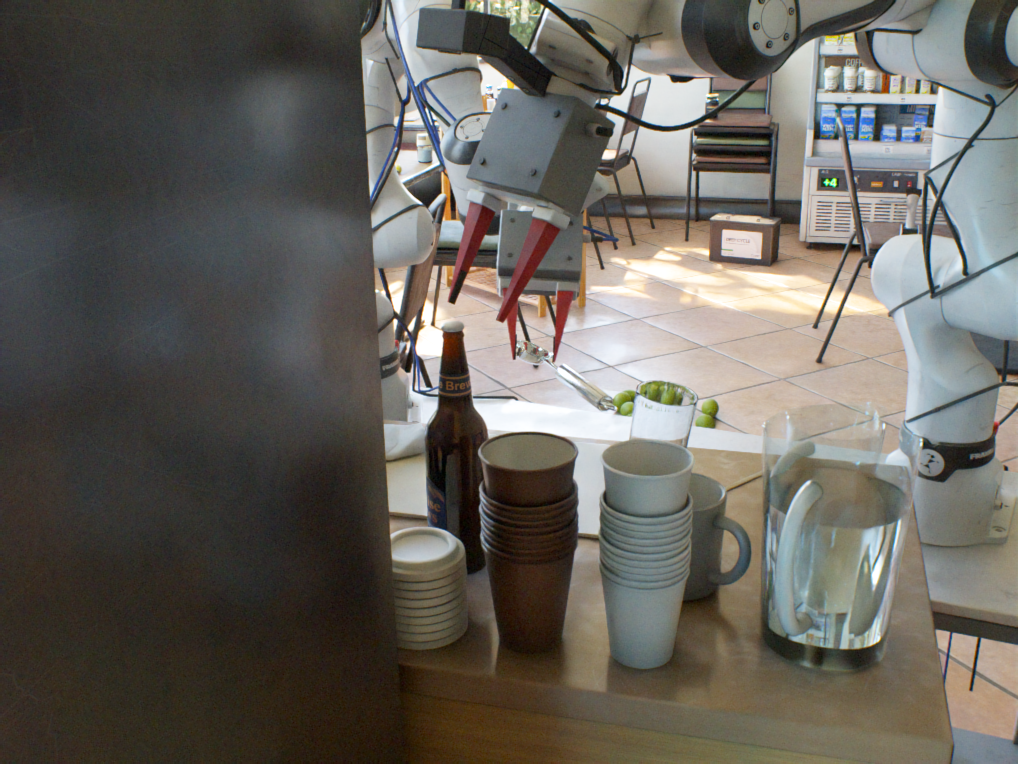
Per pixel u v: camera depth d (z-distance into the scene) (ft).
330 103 2.183
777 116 20.766
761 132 19.274
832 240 19.024
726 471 4.048
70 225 1.433
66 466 1.462
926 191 4.328
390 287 17.391
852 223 18.824
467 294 16.916
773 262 18.414
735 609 3.161
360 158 2.351
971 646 7.804
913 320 4.545
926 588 3.246
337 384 2.324
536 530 2.797
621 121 21.583
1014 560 4.534
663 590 2.783
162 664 1.731
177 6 1.633
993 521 4.796
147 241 1.606
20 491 1.376
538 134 3.082
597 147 3.114
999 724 6.976
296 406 2.138
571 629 3.081
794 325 15.115
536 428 5.987
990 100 4.021
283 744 2.191
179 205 1.682
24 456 1.378
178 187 1.675
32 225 1.361
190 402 1.757
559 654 2.967
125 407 1.584
